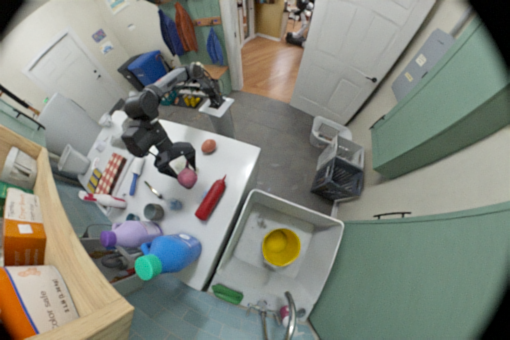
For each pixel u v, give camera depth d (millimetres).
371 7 322
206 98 2059
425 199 372
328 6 518
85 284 61
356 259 425
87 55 919
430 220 176
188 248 379
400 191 577
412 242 212
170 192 560
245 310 485
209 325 324
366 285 304
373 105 1052
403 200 533
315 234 829
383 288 232
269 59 2424
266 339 264
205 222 516
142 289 340
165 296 374
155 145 333
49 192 98
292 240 767
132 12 780
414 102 378
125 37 1214
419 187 430
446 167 263
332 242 615
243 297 488
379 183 811
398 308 145
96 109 1678
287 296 325
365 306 251
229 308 466
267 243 866
